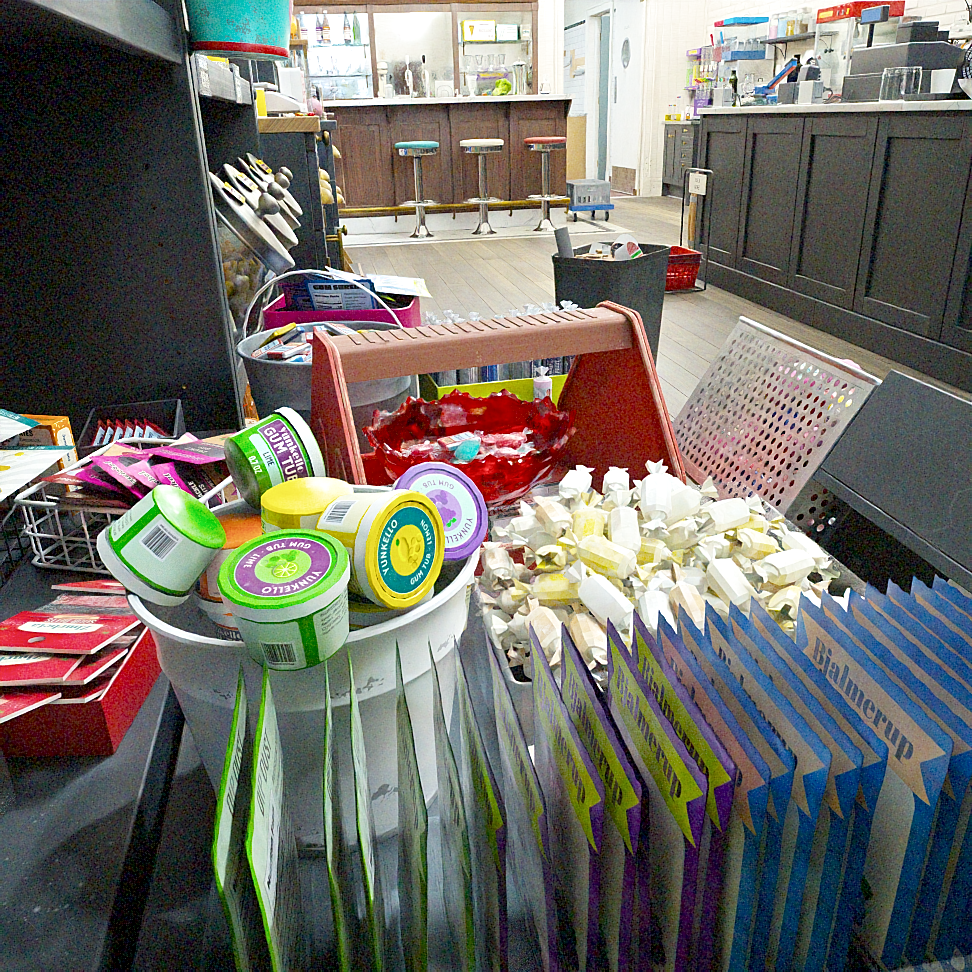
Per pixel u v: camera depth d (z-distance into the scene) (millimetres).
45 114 794
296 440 415
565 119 7484
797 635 337
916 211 3181
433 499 374
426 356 668
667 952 285
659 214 8292
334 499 344
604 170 12079
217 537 374
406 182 7440
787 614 428
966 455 497
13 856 394
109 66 789
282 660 304
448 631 373
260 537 320
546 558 478
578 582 463
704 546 496
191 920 359
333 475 706
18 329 861
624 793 254
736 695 282
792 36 7320
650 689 309
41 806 422
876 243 3431
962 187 2922
